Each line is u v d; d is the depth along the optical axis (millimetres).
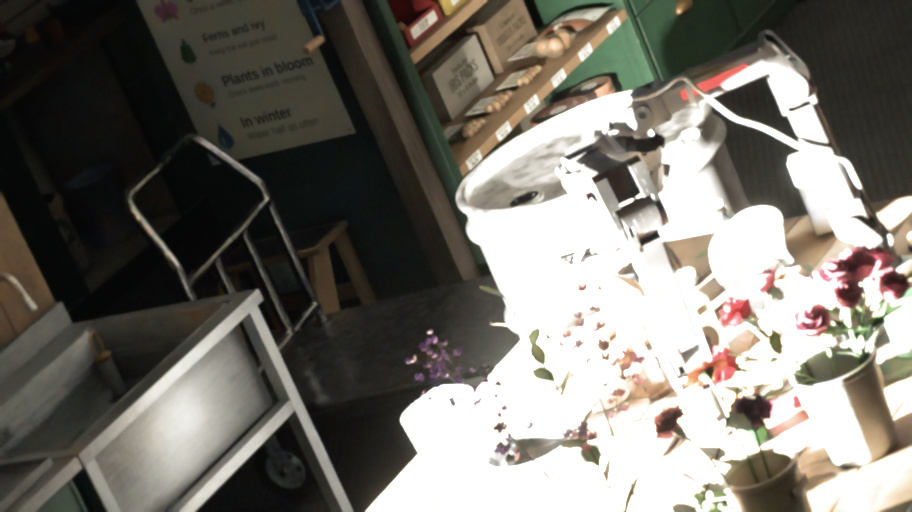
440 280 7618
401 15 7747
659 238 4092
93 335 6228
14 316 6206
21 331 6217
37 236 9253
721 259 4715
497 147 8357
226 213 8024
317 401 6924
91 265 9732
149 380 5693
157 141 9828
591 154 4272
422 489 4414
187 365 5749
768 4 9220
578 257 4401
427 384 6726
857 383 3847
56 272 9303
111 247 9848
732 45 9018
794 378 3924
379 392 6799
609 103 6272
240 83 7743
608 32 8340
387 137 7459
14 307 6210
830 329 3877
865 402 3863
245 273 8106
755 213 4729
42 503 5340
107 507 5511
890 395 4082
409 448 7178
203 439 5840
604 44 8598
